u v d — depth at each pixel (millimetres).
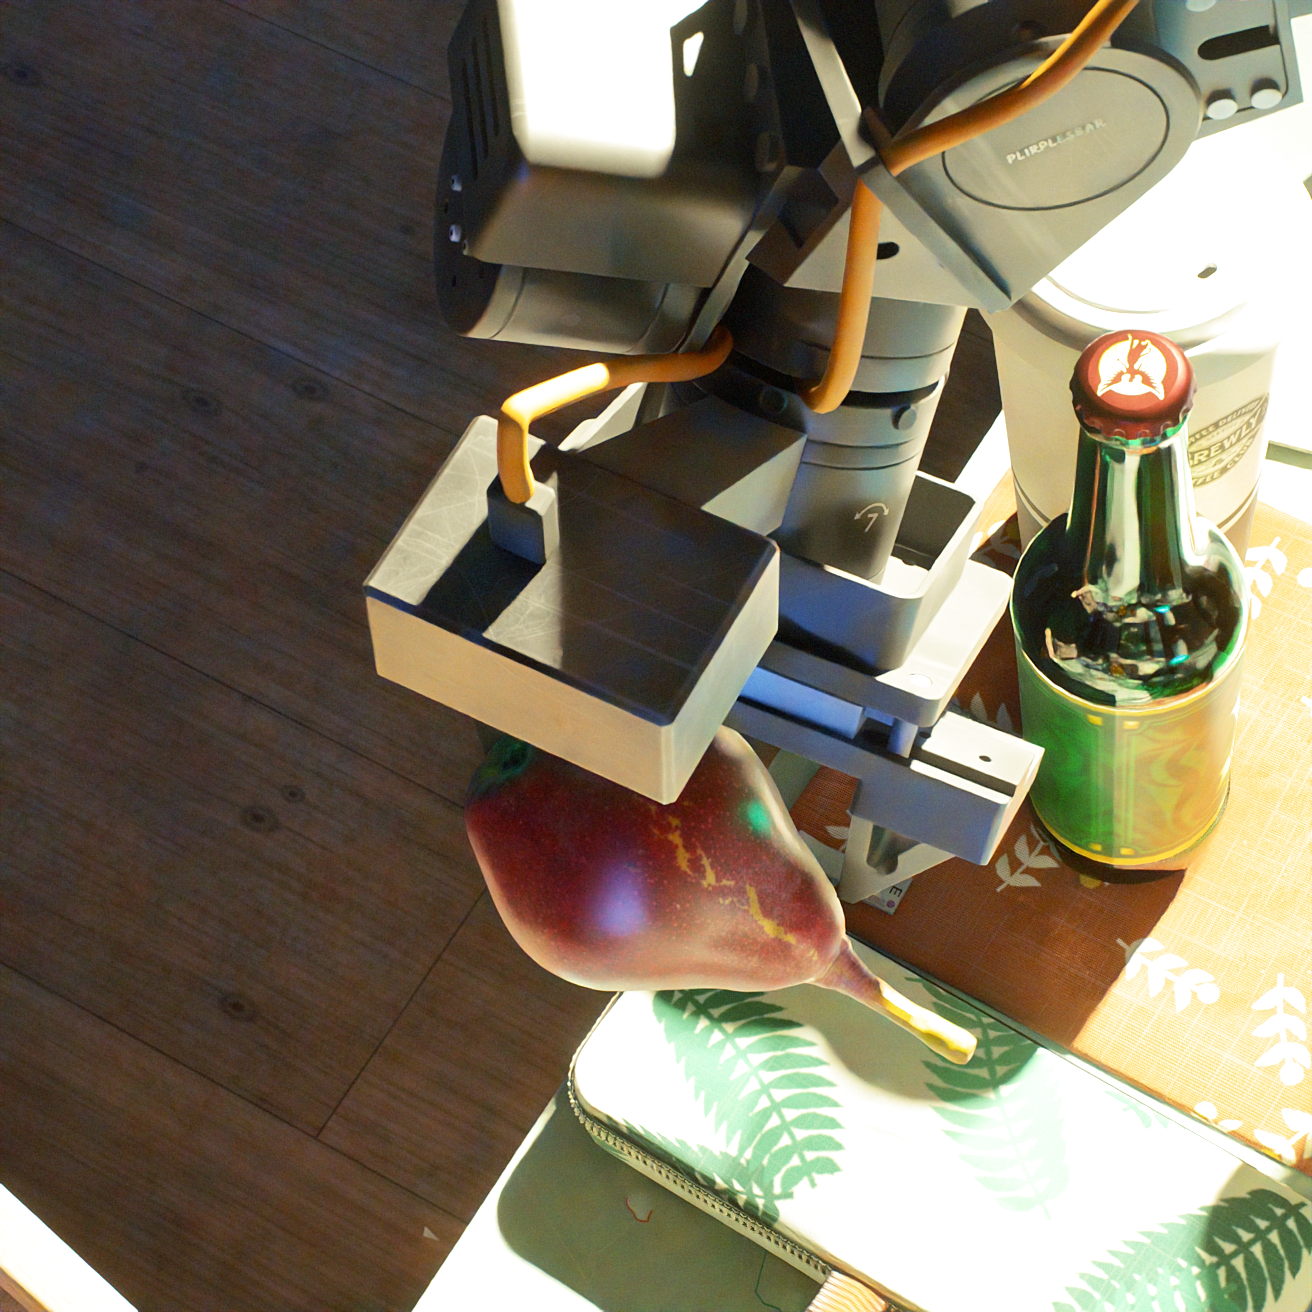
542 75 731
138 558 2077
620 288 758
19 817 2004
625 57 741
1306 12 723
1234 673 1019
